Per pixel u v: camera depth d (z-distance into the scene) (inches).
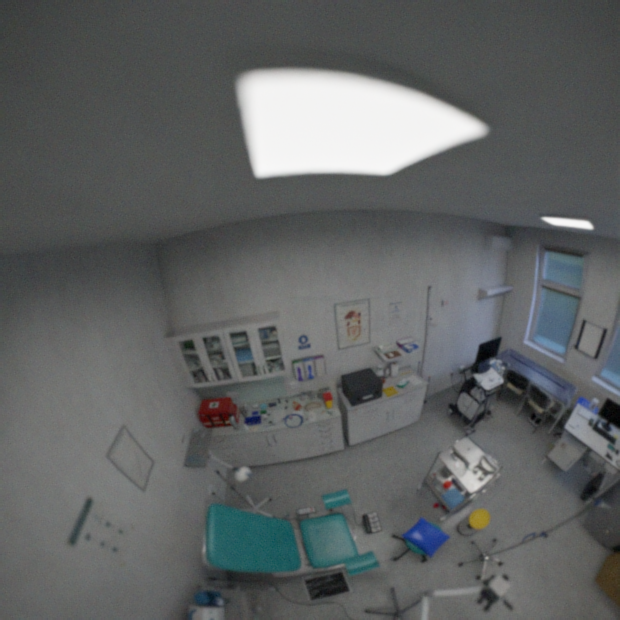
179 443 59.72
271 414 96.03
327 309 98.52
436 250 103.62
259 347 83.18
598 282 47.42
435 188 43.96
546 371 86.08
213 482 70.36
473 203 56.46
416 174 34.20
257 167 23.65
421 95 8.62
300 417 92.73
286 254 86.91
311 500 75.25
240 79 6.45
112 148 7.94
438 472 69.95
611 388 35.24
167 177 19.76
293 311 94.95
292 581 31.63
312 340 101.33
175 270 76.35
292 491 80.74
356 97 10.11
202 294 82.66
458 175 30.76
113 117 4.86
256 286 87.77
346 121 14.11
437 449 93.06
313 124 14.43
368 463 94.86
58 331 19.37
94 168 8.59
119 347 42.62
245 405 97.61
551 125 5.83
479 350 89.62
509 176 23.52
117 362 40.20
